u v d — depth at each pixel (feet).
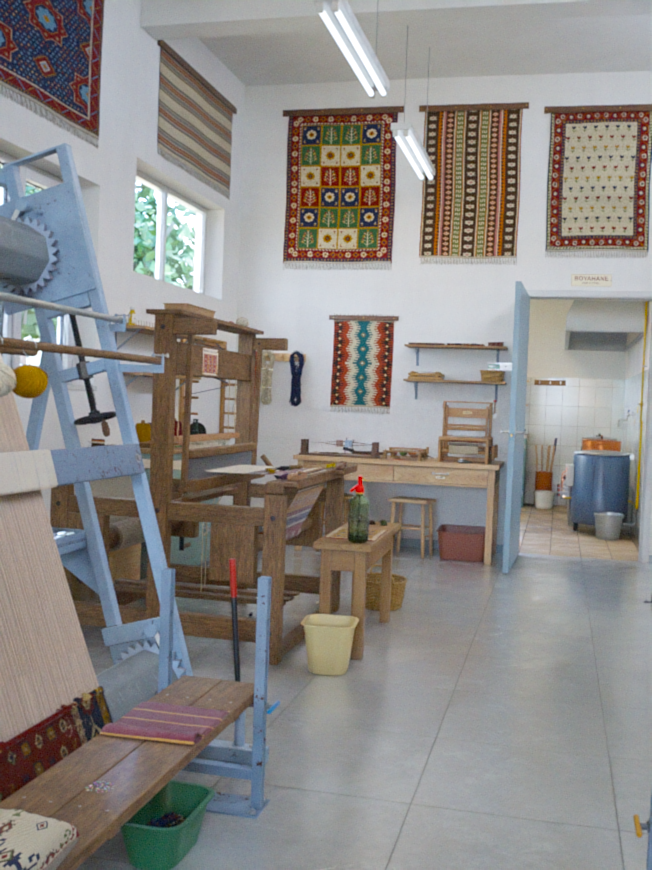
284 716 11.751
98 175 18.881
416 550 25.680
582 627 17.201
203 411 25.121
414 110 25.937
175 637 10.271
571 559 25.084
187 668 10.312
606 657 15.136
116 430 20.221
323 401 26.791
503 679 13.713
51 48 16.832
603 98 24.756
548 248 25.173
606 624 17.509
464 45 23.320
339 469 17.075
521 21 21.690
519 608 18.668
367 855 8.174
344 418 26.663
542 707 12.469
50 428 17.574
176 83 22.306
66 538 10.137
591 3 18.257
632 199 24.629
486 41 22.997
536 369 39.462
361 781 9.800
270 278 27.048
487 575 22.236
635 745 11.130
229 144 25.985
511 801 9.419
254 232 27.119
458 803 9.331
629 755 10.795
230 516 14.136
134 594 17.365
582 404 39.060
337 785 9.674
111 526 15.789
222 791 9.410
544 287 25.268
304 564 22.812
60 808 6.314
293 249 26.822
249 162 27.092
